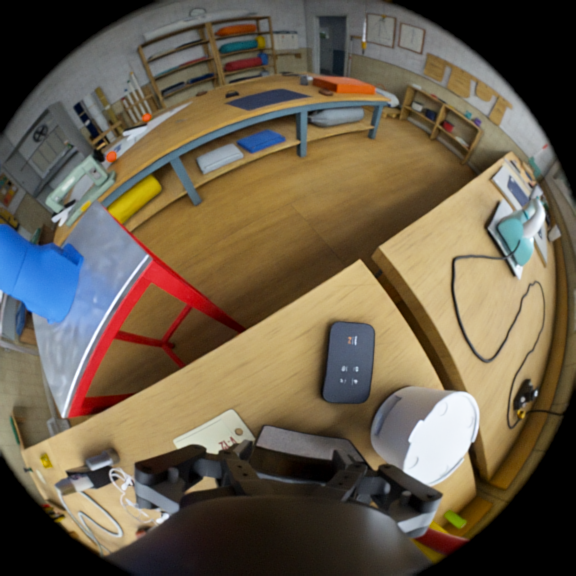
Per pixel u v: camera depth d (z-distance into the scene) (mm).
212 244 1341
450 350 203
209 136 1001
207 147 1523
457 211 277
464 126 1154
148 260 268
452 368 204
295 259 1245
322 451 147
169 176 1425
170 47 1088
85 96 901
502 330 190
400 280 254
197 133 910
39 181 1403
